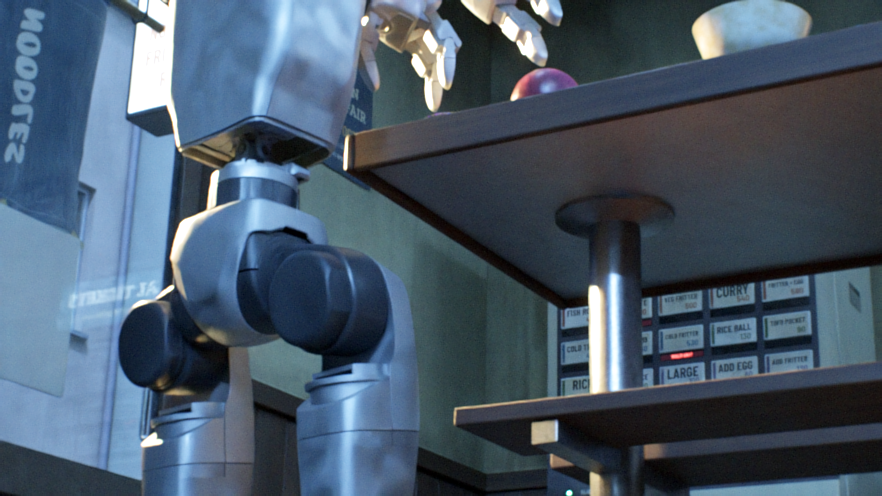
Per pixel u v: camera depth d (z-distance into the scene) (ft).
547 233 6.180
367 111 11.976
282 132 5.023
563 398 5.117
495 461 12.766
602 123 5.187
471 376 12.852
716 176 5.588
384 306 4.613
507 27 5.935
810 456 5.583
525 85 5.544
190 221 4.962
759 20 4.997
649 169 5.544
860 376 4.646
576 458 5.336
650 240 6.225
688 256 6.390
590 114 5.098
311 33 4.954
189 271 4.861
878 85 4.866
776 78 4.801
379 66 12.265
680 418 5.103
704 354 10.775
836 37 4.743
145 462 5.051
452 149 5.339
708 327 10.824
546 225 6.097
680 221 6.018
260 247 4.749
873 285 11.642
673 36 13.198
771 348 10.546
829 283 10.570
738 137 5.264
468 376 12.805
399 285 4.707
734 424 5.161
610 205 5.798
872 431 5.342
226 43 5.024
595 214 5.859
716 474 5.915
